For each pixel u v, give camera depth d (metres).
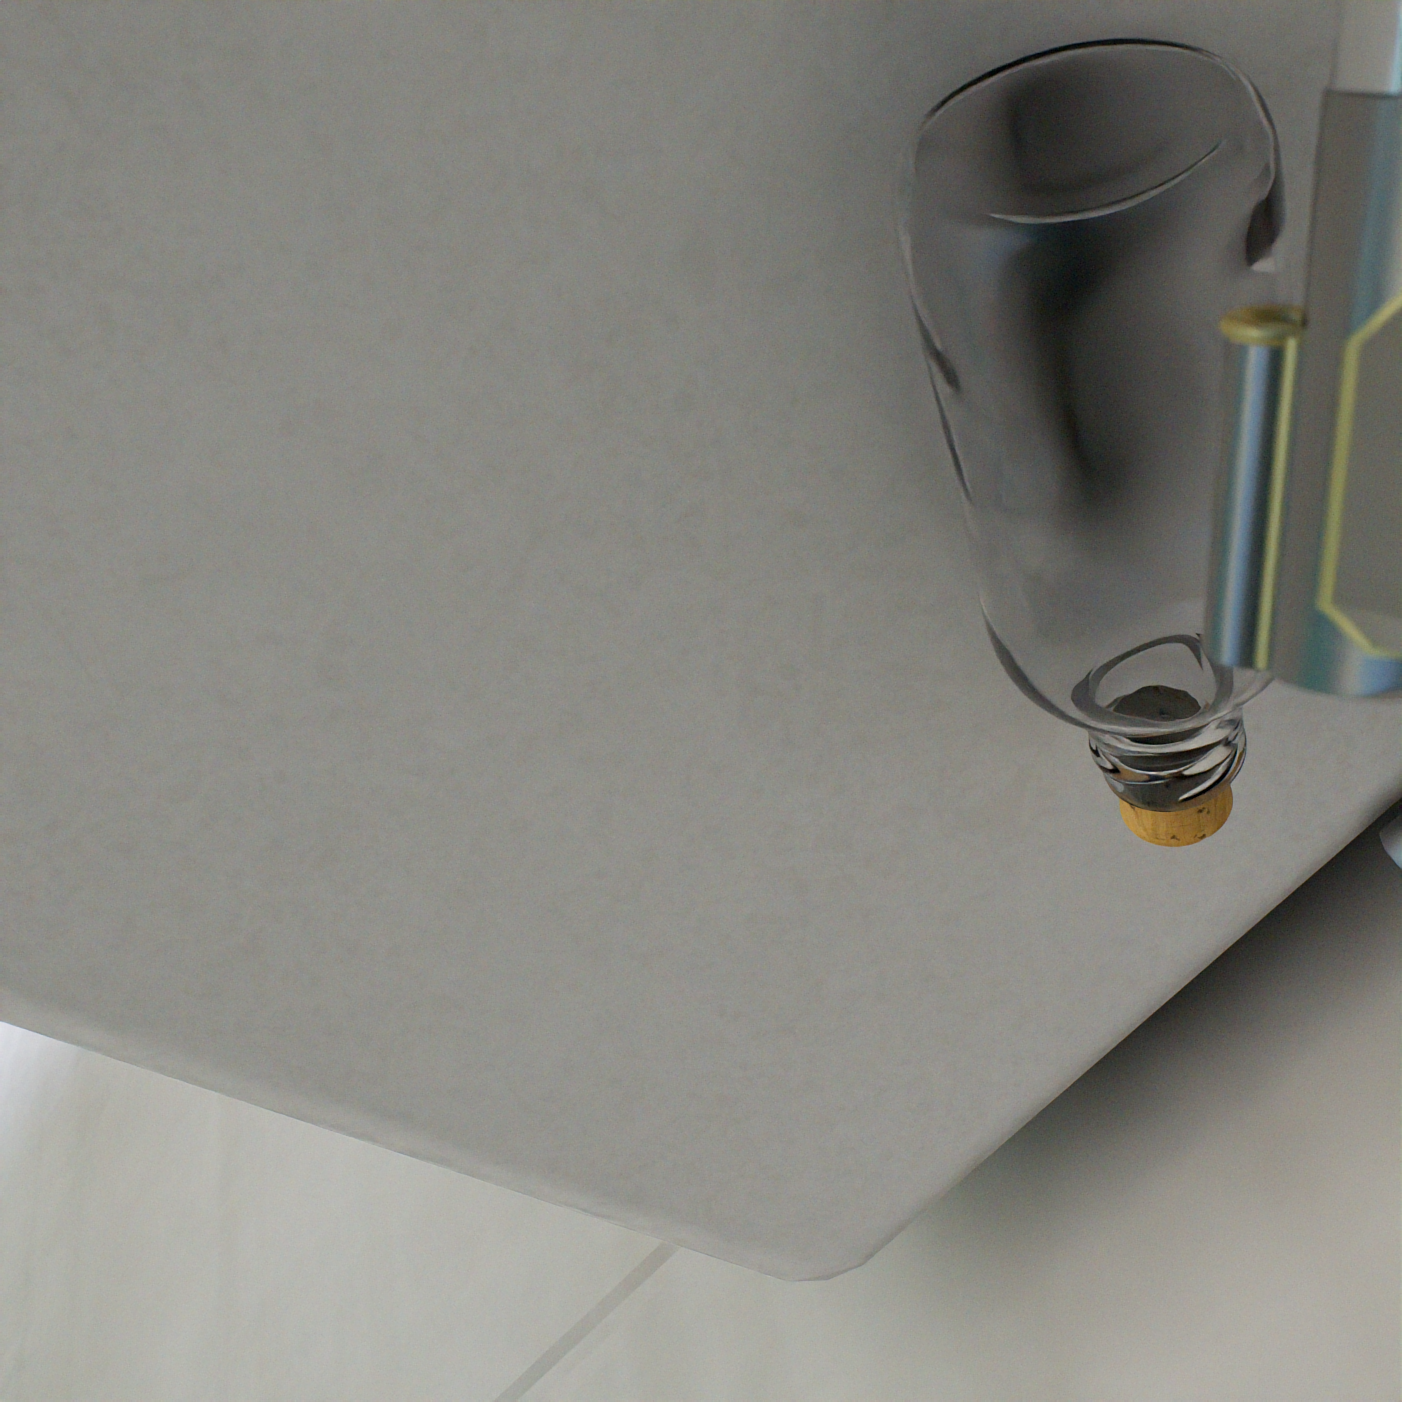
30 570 0.226
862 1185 0.334
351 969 0.278
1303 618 0.091
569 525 0.236
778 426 0.233
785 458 0.236
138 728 0.244
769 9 0.200
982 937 0.299
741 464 0.235
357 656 0.243
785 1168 0.327
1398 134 0.081
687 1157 0.320
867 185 0.215
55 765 0.245
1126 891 0.298
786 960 0.294
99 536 0.225
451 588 0.239
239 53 0.193
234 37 0.192
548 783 0.262
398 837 0.263
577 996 0.290
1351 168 0.084
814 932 0.291
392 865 0.266
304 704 0.246
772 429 0.233
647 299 0.219
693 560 0.243
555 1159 0.314
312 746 0.251
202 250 0.206
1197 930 0.307
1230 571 0.099
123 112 0.195
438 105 0.200
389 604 0.239
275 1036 0.284
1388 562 0.076
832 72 0.206
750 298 0.221
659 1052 0.302
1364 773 0.291
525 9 0.196
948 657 0.261
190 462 0.221
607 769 0.263
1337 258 0.086
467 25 0.196
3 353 0.209
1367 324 0.084
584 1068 0.301
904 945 0.297
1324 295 0.087
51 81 0.192
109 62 0.191
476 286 0.214
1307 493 0.090
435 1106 0.300
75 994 0.271
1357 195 0.084
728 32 0.201
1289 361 0.093
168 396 0.216
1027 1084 0.325
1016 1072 0.322
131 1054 0.284
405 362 0.218
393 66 0.197
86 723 0.242
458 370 0.220
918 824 0.281
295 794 0.255
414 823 0.262
